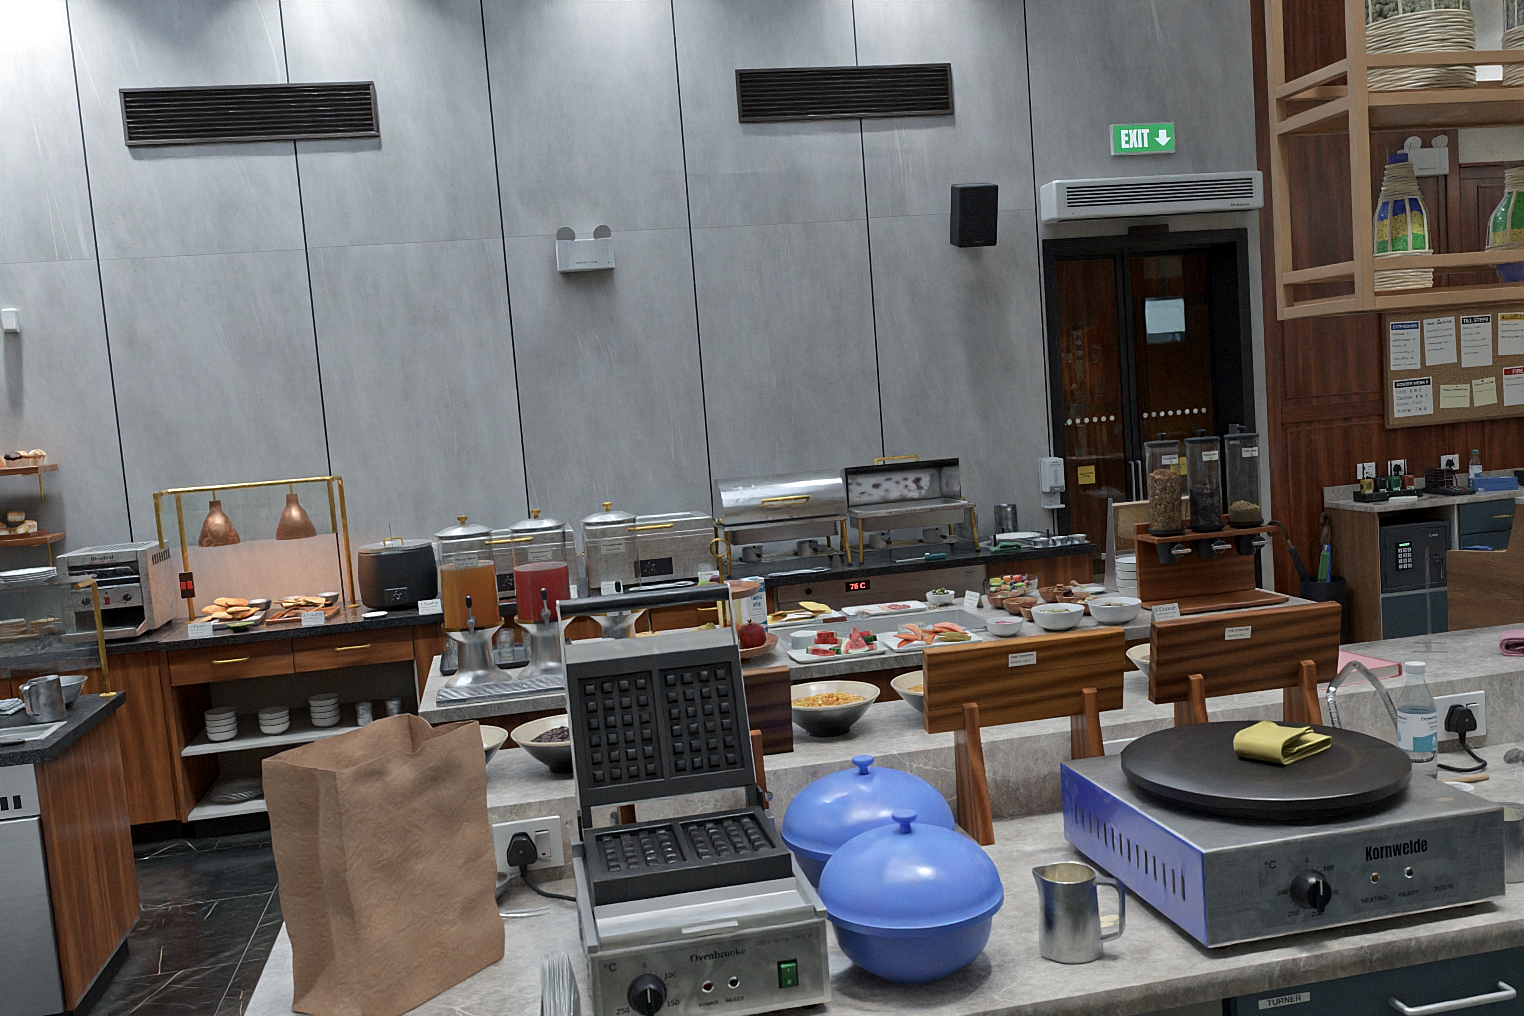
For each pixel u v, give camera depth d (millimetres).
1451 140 7402
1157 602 4596
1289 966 1729
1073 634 2279
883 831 1783
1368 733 2497
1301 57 7198
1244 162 7169
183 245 6165
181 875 5300
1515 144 7496
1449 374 7499
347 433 6371
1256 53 7135
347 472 6385
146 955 4508
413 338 6397
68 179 6049
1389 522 7213
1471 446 7575
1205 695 2350
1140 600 4391
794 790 2285
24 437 6096
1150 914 1898
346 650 5754
